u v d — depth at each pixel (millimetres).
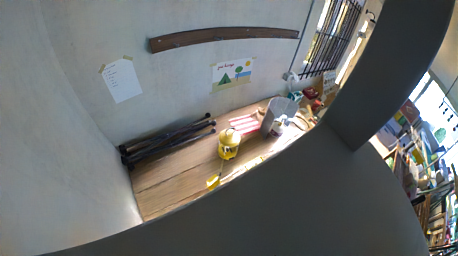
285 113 1081
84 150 398
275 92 1356
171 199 731
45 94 203
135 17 375
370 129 52
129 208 587
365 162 61
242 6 561
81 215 237
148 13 393
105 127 631
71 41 265
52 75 237
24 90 109
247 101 1217
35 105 157
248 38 719
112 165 625
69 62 310
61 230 136
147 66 565
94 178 402
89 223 252
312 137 67
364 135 56
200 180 820
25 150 108
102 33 337
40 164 151
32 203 87
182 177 817
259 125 1112
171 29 499
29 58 107
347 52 1626
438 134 2875
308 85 1669
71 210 206
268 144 1019
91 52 356
